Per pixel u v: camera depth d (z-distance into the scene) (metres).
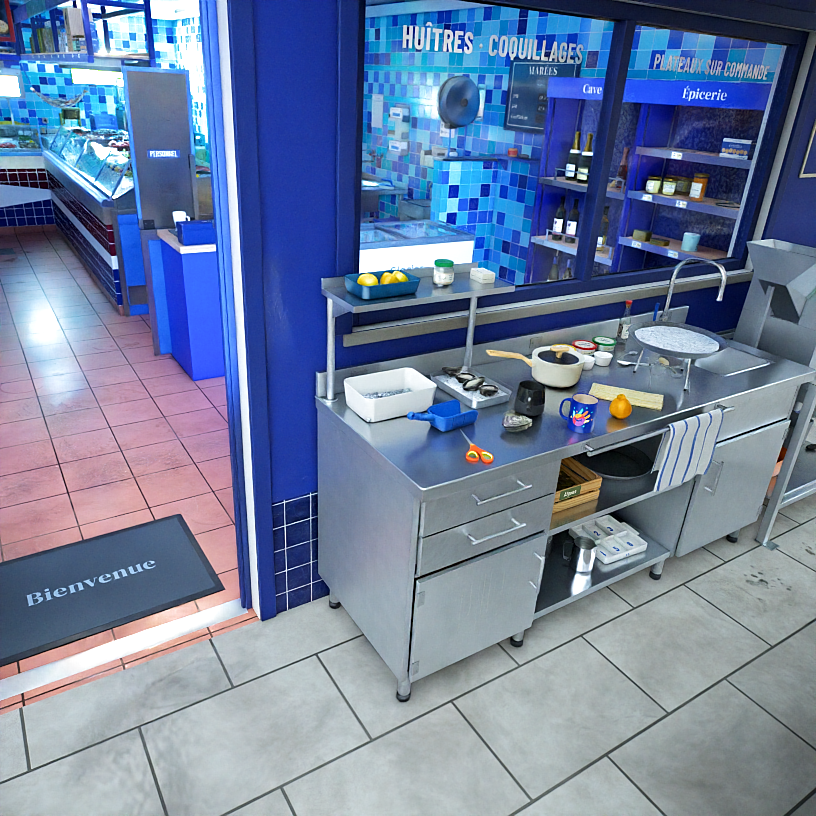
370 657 2.366
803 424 2.824
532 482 2.019
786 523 3.263
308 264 2.032
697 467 2.364
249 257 1.908
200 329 4.291
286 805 1.869
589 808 1.906
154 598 2.566
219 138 1.825
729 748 2.108
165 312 4.684
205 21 1.705
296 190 1.921
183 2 7.484
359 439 2.010
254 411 2.116
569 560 2.611
